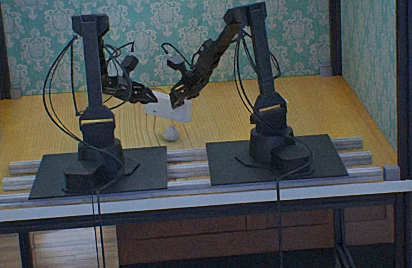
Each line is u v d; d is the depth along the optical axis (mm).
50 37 4052
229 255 4466
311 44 4096
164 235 4431
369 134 3358
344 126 3457
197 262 4466
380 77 3326
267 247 4461
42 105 3960
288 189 2932
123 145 3415
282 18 4064
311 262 4496
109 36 4059
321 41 4095
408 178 2945
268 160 3023
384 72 3256
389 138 3252
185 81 3356
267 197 2936
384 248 4497
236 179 2923
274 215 4429
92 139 3035
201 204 2935
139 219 2951
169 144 3393
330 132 3404
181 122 3624
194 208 2948
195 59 4096
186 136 3464
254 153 3045
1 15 4008
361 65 3654
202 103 3841
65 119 3755
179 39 4072
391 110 3190
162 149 3227
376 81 3398
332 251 4487
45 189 2949
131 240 4418
